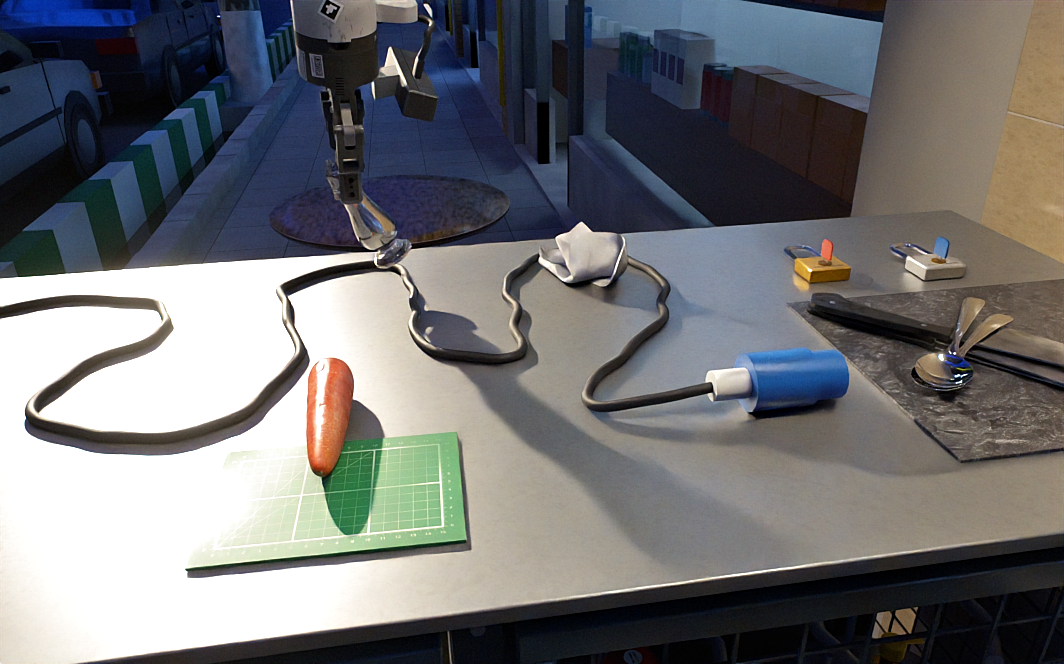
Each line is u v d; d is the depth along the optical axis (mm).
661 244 1039
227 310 879
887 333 779
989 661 916
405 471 599
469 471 602
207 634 465
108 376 748
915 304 848
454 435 641
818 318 822
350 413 680
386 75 767
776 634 1474
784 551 517
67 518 562
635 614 510
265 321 851
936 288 893
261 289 930
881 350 756
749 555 514
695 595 500
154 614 480
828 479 584
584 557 516
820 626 953
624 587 491
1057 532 528
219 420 659
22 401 710
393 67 782
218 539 534
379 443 633
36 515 566
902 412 664
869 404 676
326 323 843
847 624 1105
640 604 517
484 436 644
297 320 851
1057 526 533
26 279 974
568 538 533
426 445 629
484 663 539
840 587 527
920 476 585
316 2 690
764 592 524
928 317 818
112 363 772
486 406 686
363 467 604
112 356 779
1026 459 601
